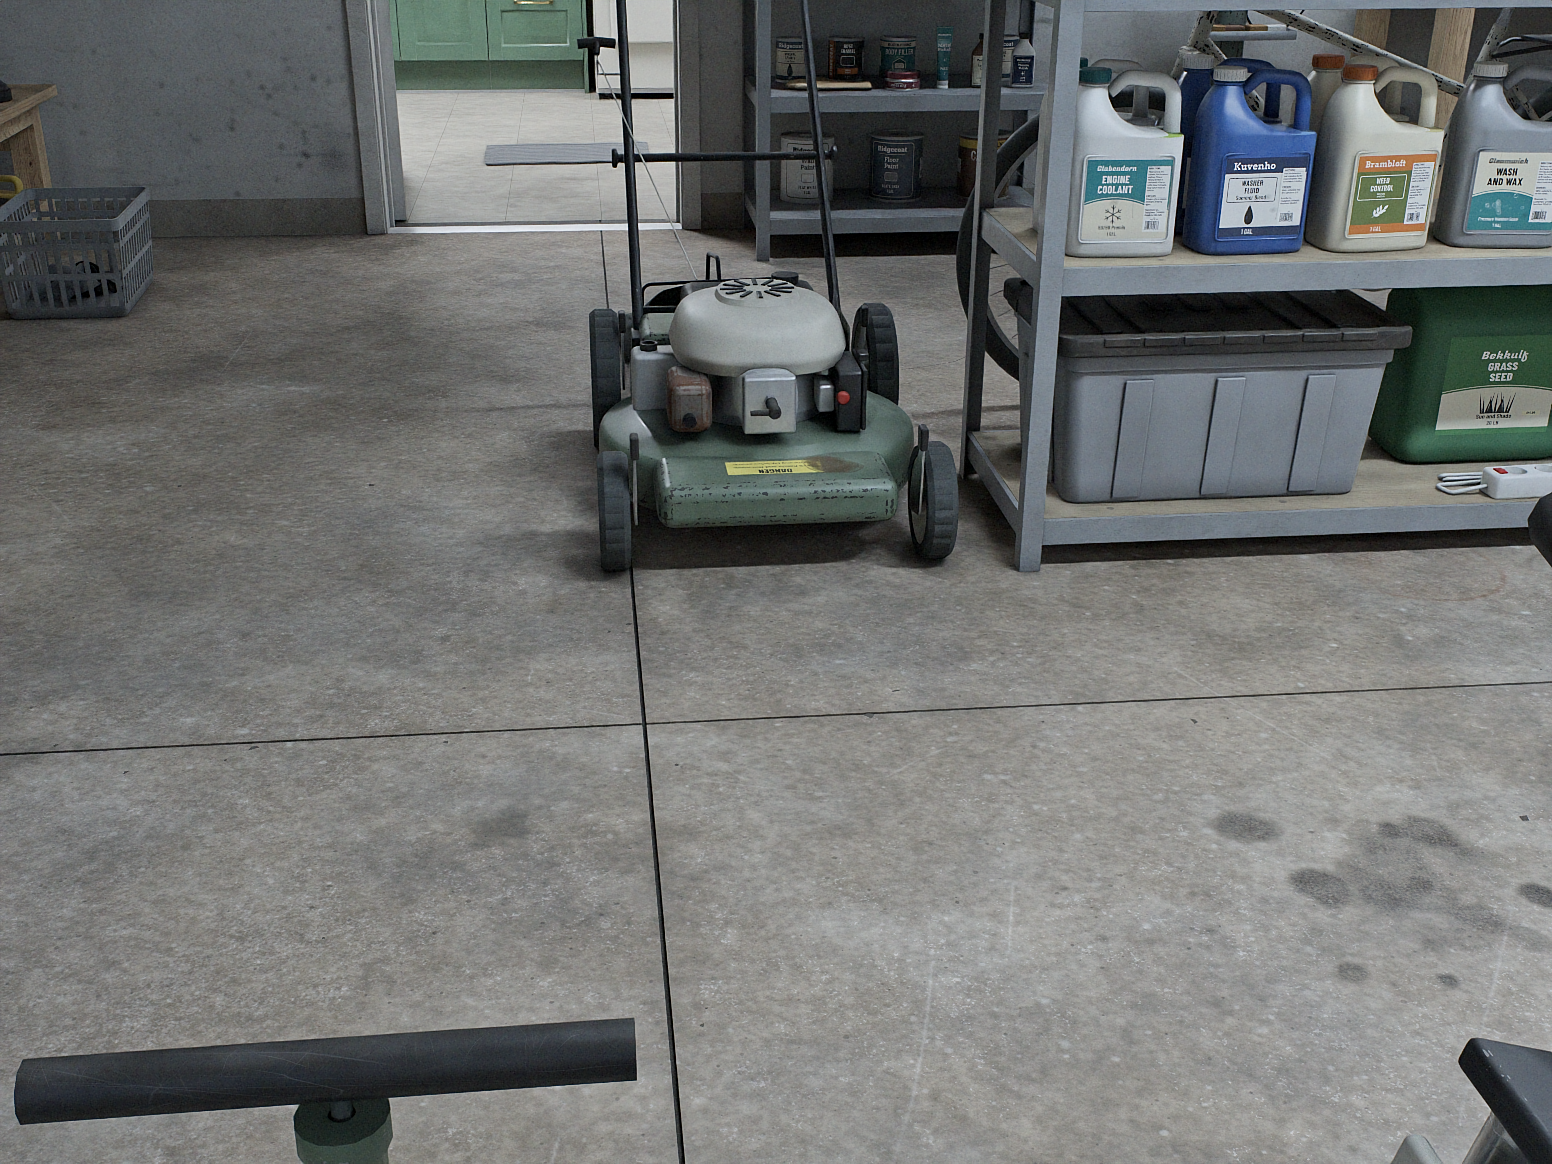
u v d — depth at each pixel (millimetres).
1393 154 2700
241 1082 725
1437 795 2205
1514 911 1970
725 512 2769
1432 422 3047
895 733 2346
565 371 3900
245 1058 729
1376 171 2705
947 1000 1812
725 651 2577
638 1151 1603
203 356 3990
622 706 2413
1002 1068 1713
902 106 4778
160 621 2663
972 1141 1618
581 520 3061
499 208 5561
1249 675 2514
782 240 5156
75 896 1980
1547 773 2258
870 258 4946
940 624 2669
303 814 2145
